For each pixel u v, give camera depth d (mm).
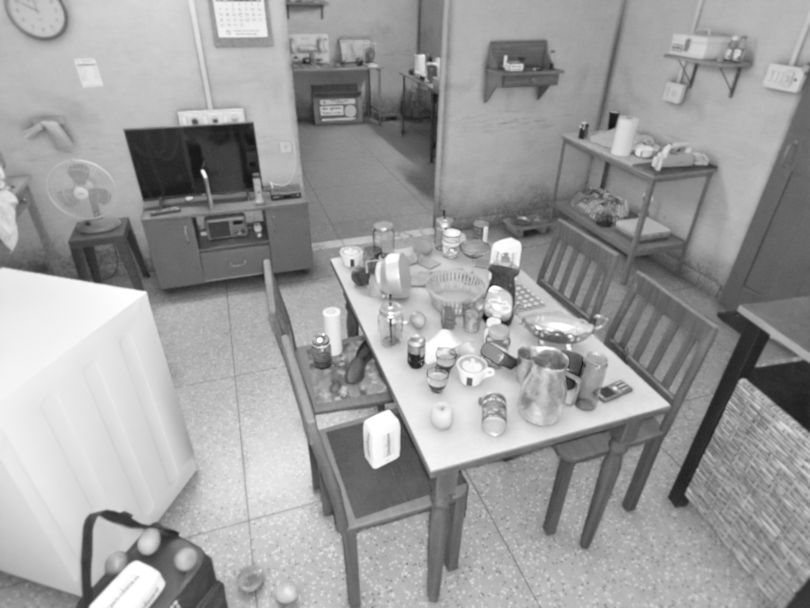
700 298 3432
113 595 1340
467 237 4191
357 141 6605
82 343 1501
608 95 4077
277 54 3191
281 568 1824
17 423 1337
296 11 6837
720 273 3376
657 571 1835
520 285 2032
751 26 2920
